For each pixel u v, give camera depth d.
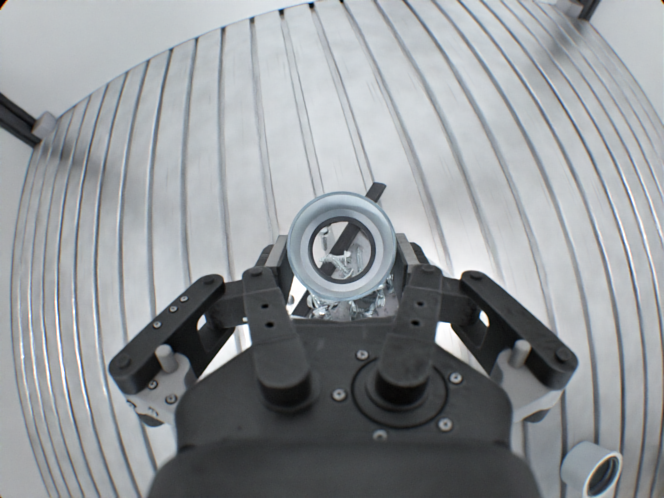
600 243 0.236
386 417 0.057
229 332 0.113
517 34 0.307
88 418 0.242
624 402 0.191
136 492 0.219
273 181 0.280
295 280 0.257
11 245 0.314
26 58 0.220
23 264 0.305
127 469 0.226
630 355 0.201
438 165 0.268
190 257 0.272
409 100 0.288
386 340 0.067
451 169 0.266
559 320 0.224
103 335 0.263
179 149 0.304
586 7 0.282
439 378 0.065
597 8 0.273
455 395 0.060
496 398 0.057
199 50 0.348
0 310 0.267
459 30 0.317
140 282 0.272
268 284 0.106
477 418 0.053
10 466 0.169
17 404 0.244
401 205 0.263
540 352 0.067
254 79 0.330
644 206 0.233
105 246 0.287
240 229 0.273
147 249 0.281
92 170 0.319
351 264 0.217
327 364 0.072
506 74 0.289
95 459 0.228
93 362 0.257
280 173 0.282
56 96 0.329
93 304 0.273
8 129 0.287
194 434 0.051
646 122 0.258
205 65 0.336
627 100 0.272
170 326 0.083
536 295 0.232
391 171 0.271
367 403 0.061
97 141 0.332
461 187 0.261
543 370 0.064
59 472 0.223
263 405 0.060
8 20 0.137
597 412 0.197
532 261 0.239
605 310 0.218
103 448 0.232
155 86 0.341
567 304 0.226
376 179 0.271
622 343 0.207
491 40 0.315
